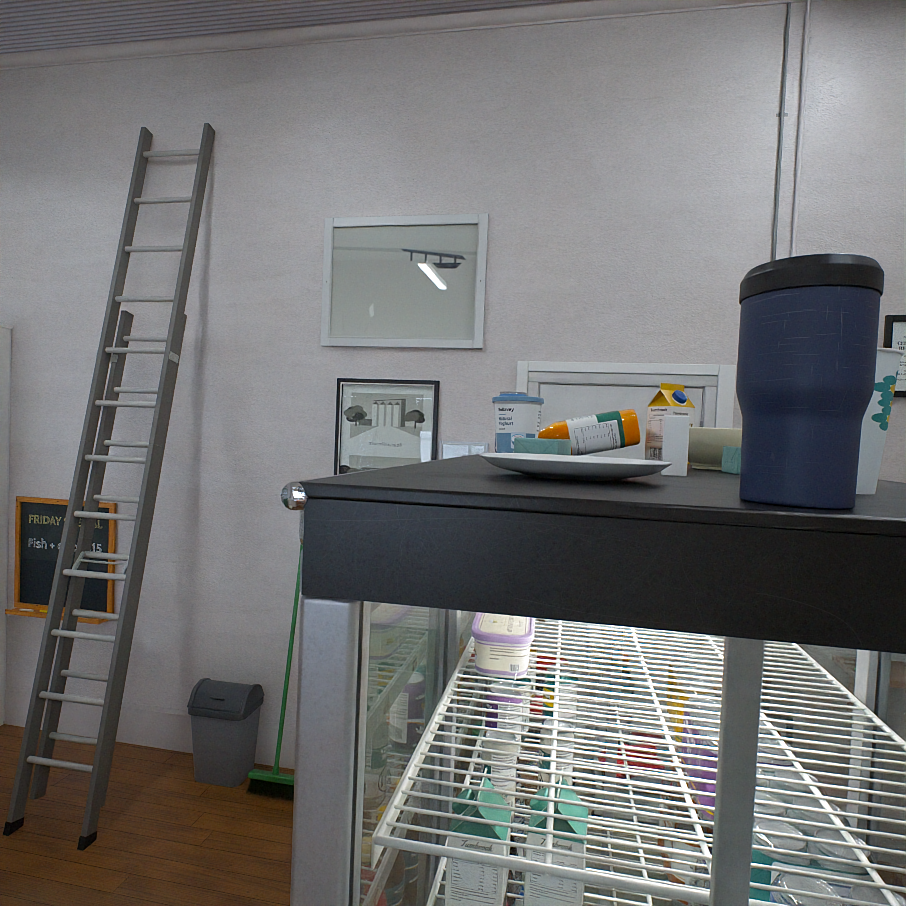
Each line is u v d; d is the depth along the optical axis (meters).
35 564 3.584
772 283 0.419
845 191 2.728
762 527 0.395
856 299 0.400
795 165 2.764
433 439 3.094
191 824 2.819
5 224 3.577
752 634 0.398
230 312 3.317
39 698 2.817
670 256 2.877
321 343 3.195
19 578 3.603
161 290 3.394
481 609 0.432
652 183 2.884
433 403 3.086
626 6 2.851
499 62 3.005
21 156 3.543
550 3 2.901
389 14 3.022
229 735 3.095
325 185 3.194
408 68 3.093
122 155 3.417
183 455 3.395
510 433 1.099
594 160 2.931
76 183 3.479
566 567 0.419
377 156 3.136
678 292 2.875
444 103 3.063
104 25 3.192
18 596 3.603
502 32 2.998
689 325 2.869
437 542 0.436
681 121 2.852
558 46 2.949
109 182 3.438
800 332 0.408
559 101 2.955
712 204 2.836
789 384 0.412
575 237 2.958
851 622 0.386
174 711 3.445
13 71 3.538
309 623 0.460
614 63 2.902
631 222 2.907
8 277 3.583
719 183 2.828
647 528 0.408
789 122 2.764
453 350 3.088
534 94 2.977
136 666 3.489
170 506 3.419
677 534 0.405
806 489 0.413
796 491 0.415
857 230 2.723
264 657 3.334
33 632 3.617
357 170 3.159
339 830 0.460
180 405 3.390
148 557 3.455
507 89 3.001
